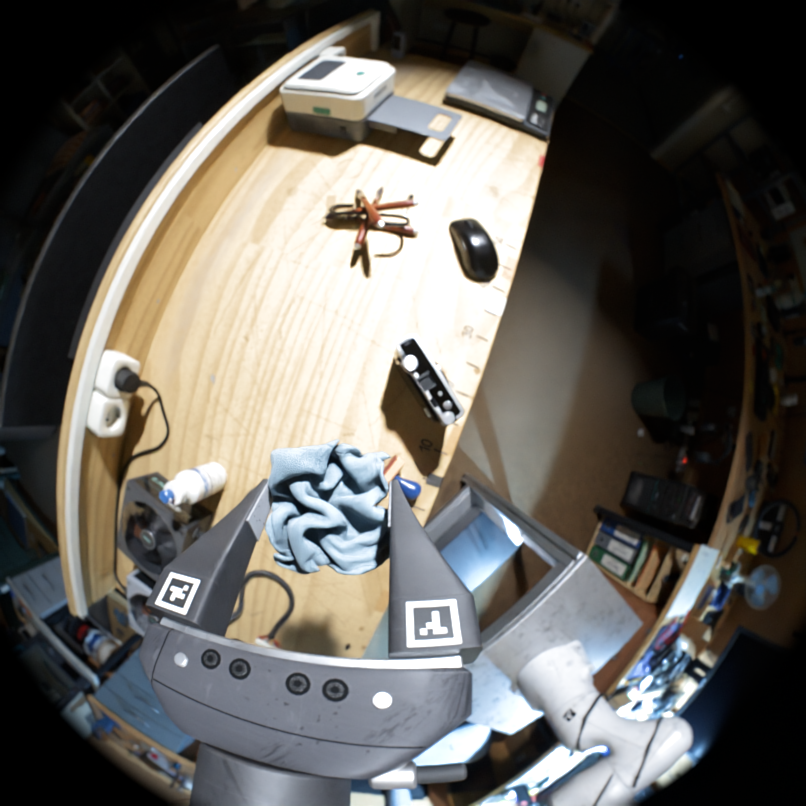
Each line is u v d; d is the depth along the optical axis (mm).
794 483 584
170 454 430
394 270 466
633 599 856
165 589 86
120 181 295
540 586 490
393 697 61
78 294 329
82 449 305
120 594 1066
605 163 1466
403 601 96
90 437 322
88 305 363
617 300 1419
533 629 448
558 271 1390
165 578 91
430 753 823
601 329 1403
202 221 418
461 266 474
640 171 1503
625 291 1427
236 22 220
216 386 440
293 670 67
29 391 261
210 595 91
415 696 62
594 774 137
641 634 696
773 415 700
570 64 881
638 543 1044
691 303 1055
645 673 587
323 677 66
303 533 147
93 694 394
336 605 446
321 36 305
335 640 444
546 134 475
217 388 440
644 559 991
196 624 78
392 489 159
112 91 711
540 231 1390
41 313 251
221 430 440
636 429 1410
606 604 461
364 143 467
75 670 400
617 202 1454
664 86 1082
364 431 457
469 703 61
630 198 1470
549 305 1379
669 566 835
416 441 463
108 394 311
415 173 473
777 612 375
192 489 340
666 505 1055
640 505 1227
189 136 381
